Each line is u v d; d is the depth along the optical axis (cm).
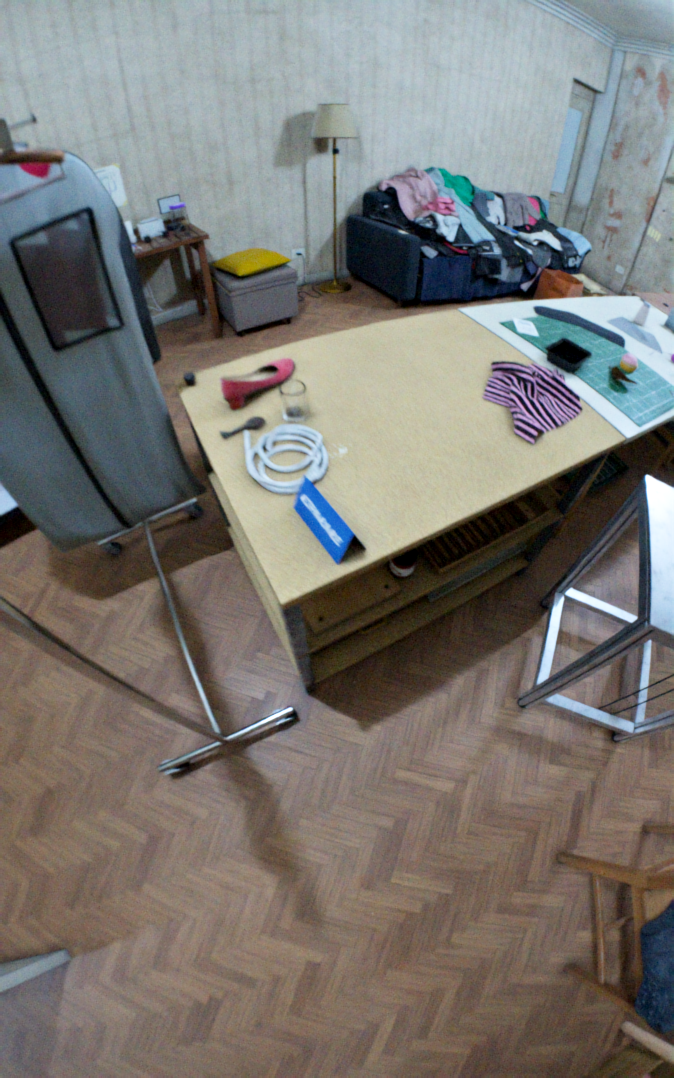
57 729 121.2
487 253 246.8
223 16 103.0
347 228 266.6
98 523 115.3
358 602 100.8
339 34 132.7
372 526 73.1
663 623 64.6
